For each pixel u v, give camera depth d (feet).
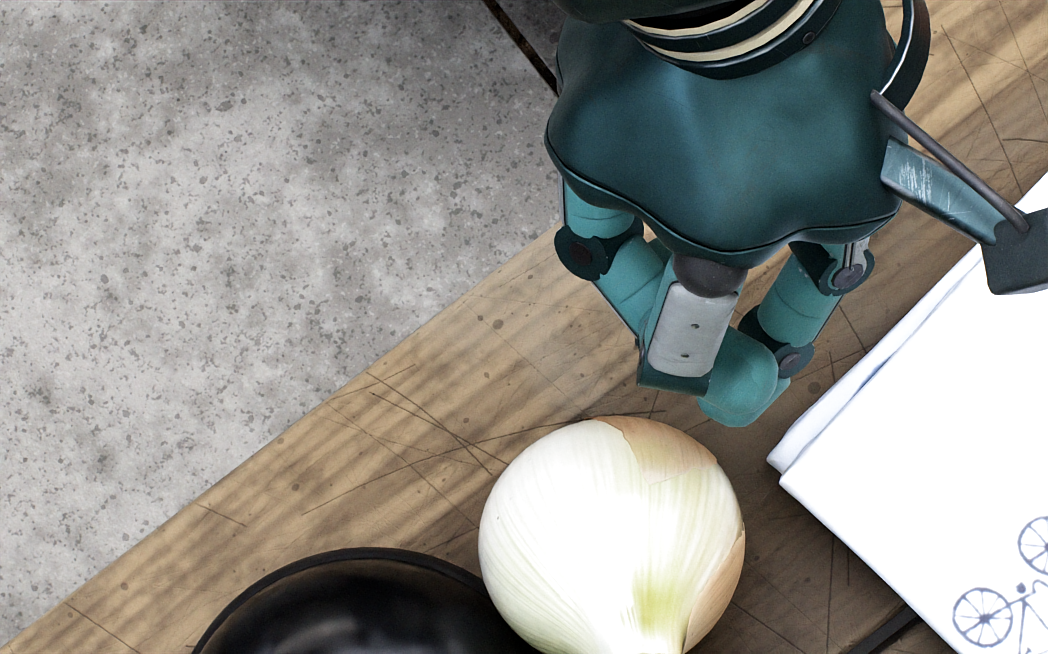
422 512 2.798
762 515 2.782
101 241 5.420
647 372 2.372
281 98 5.424
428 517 2.797
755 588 2.777
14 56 5.456
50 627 2.806
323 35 5.430
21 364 5.409
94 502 5.381
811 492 2.720
